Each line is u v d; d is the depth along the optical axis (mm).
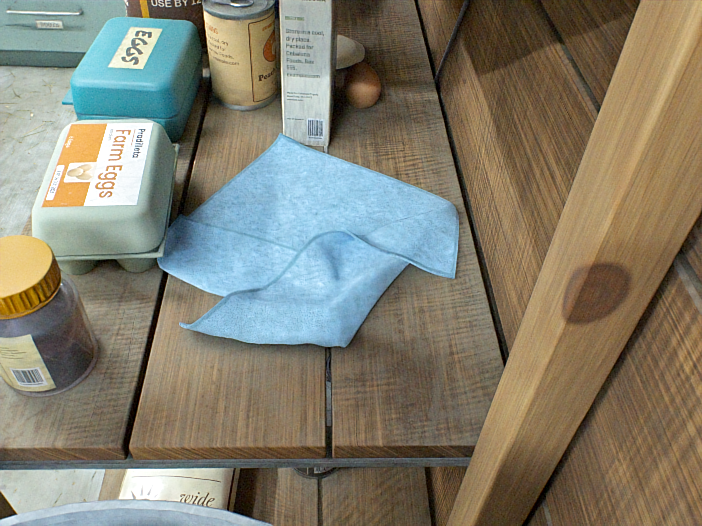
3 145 2223
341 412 464
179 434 445
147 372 480
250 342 496
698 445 261
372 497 814
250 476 826
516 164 499
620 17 333
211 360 490
